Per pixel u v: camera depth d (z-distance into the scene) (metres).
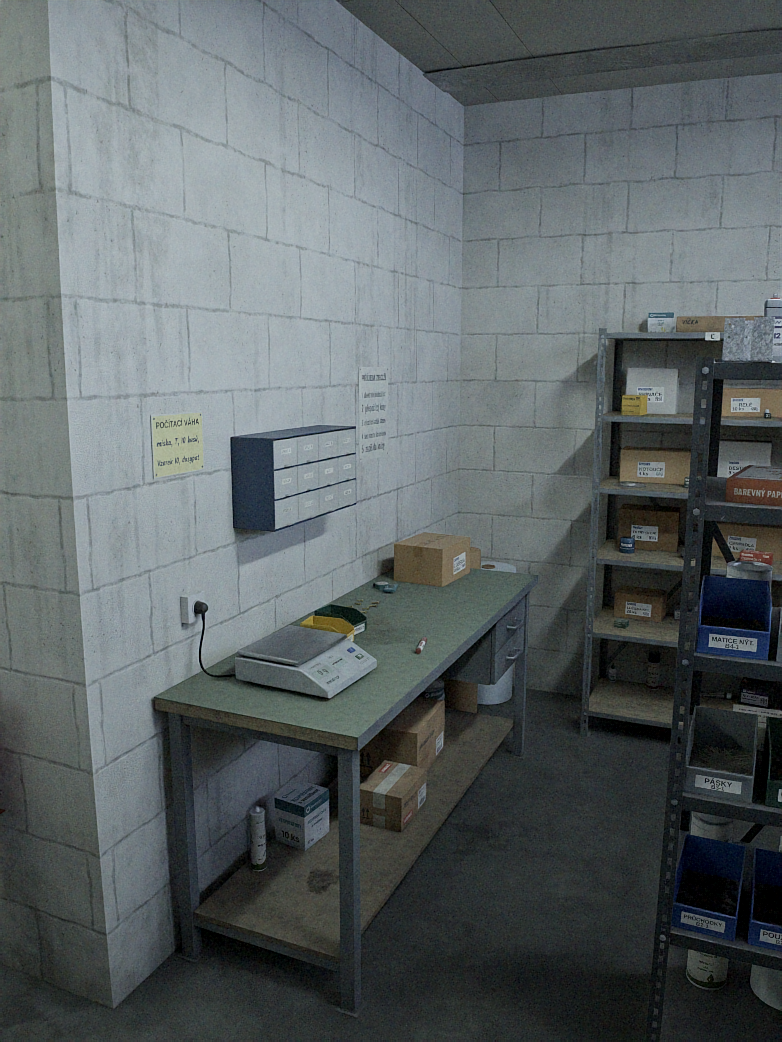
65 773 2.306
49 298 2.051
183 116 2.393
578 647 4.717
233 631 2.841
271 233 2.865
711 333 3.695
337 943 2.452
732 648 1.855
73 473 2.120
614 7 3.161
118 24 2.125
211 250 2.568
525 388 4.596
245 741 2.960
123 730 2.365
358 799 2.305
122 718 2.357
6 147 2.030
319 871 2.810
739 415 3.977
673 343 4.252
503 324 4.585
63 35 1.964
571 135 4.279
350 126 3.322
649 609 4.306
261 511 2.736
